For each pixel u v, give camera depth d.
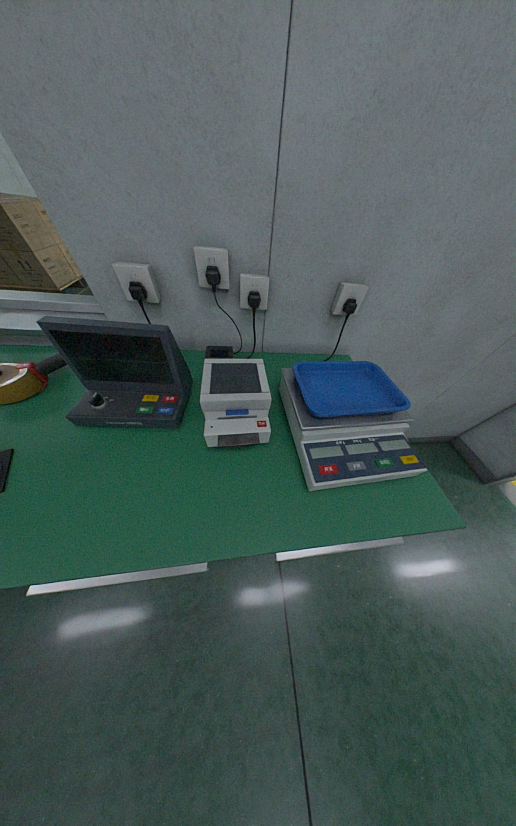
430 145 0.387
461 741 0.720
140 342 0.374
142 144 0.352
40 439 0.403
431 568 1.067
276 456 0.434
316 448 0.399
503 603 0.999
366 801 0.629
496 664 0.856
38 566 0.277
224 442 0.376
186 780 0.621
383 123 0.361
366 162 0.396
